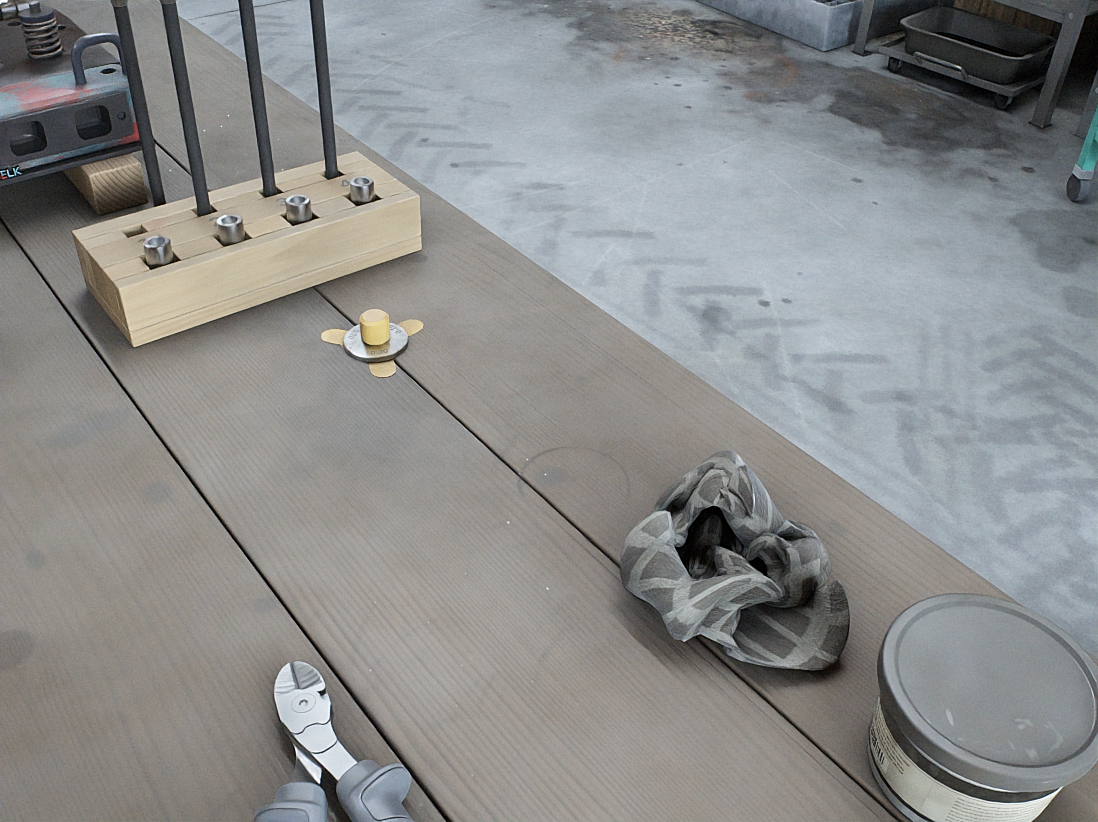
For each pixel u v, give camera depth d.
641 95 3.111
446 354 0.678
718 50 3.448
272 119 0.953
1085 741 0.396
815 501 0.584
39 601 0.504
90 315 0.696
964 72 3.114
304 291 0.729
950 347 2.139
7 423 0.606
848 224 2.534
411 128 2.858
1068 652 0.430
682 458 0.608
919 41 3.256
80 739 0.446
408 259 0.769
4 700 0.459
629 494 0.582
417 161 2.700
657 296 2.240
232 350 0.672
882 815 0.434
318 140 0.921
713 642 0.503
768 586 0.494
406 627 0.503
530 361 0.676
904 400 1.991
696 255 2.383
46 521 0.546
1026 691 0.413
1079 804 0.441
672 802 0.436
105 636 0.490
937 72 3.392
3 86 0.766
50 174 0.853
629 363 0.679
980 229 2.548
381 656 0.489
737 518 0.514
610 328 0.709
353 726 0.458
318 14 0.696
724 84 3.212
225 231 0.685
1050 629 0.437
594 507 0.573
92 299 0.711
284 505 0.564
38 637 0.487
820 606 0.506
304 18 3.530
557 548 0.548
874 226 2.533
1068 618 1.578
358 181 0.744
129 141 0.806
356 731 0.456
